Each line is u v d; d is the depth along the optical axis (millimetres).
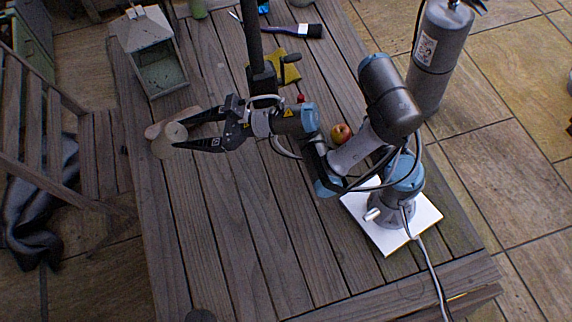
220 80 1439
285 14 1590
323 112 1355
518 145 2121
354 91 1392
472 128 2183
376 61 858
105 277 1867
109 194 1552
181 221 1186
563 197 1970
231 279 1098
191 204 1211
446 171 2064
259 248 1137
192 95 1411
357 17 2629
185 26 1580
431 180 1217
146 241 1160
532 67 2373
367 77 861
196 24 1583
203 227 1174
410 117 791
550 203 1958
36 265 1888
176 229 1198
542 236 1885
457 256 1104
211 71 1462
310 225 1164
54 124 1508
